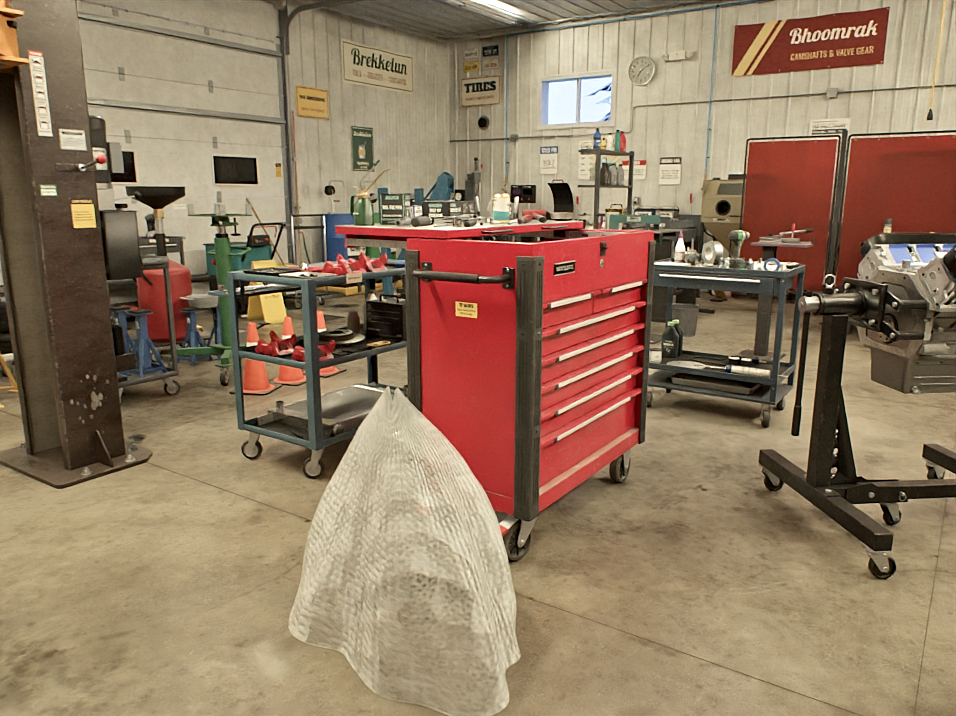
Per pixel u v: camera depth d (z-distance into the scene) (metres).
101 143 3.513
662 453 3.724
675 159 9.786
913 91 8.181
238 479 3.373
